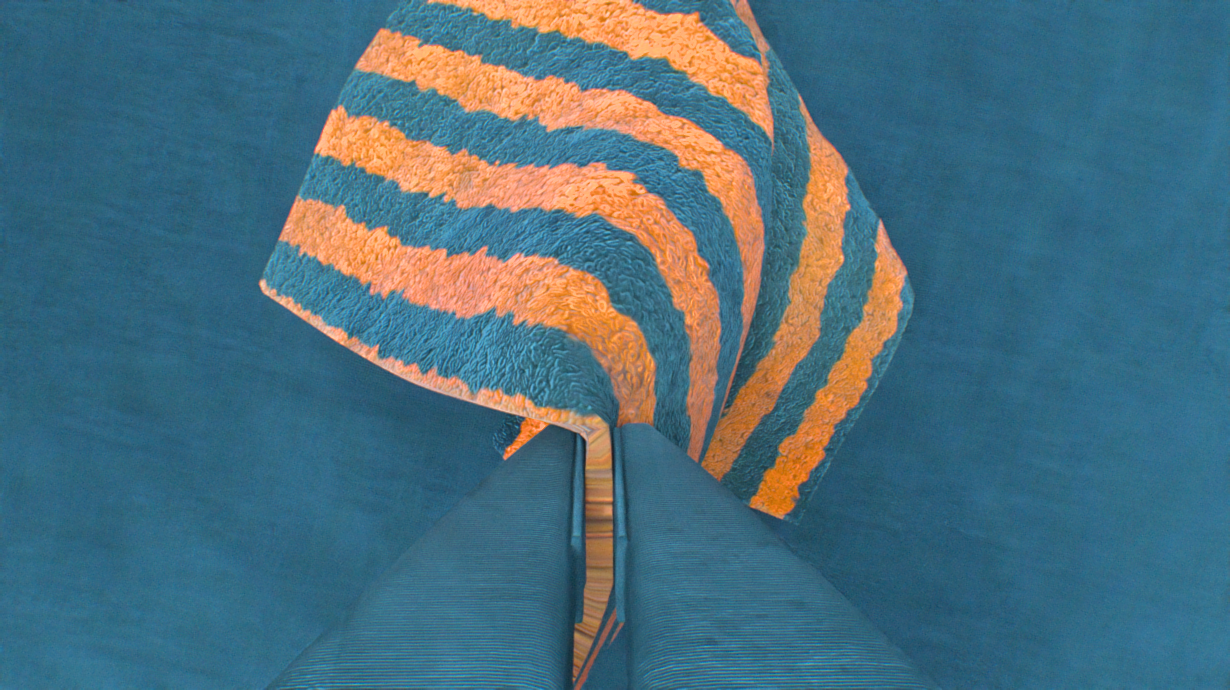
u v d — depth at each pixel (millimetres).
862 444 234
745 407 211
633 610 83
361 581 231
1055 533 237
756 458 223
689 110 162
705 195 147
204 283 224
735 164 154
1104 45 229
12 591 227
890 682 71
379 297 171
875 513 235
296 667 73
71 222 222
